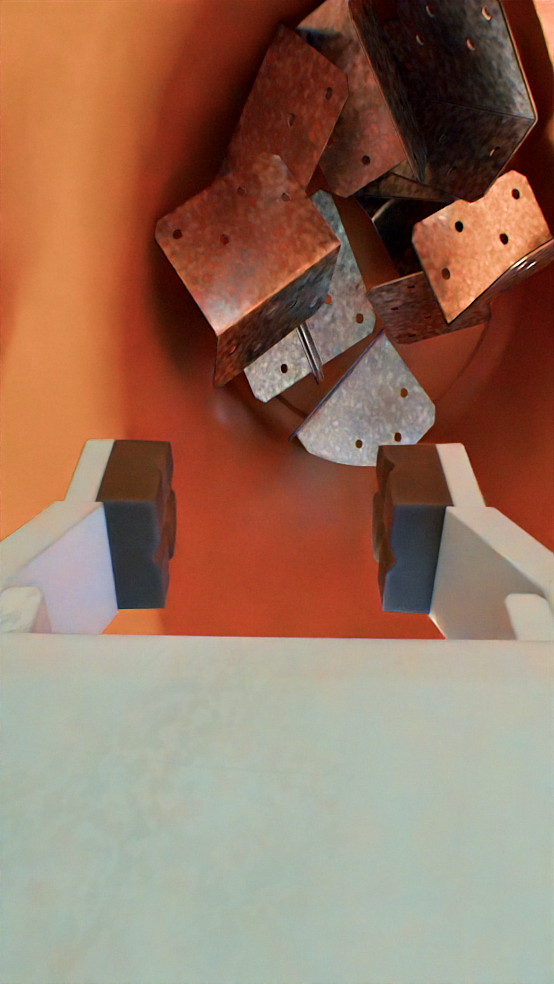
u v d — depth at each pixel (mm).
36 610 81
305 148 291
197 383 320
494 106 289
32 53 166
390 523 101
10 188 170
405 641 69
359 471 371
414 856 52
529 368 332
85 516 96
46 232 191
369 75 299
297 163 294
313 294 303
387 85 274
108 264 237
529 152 329
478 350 370
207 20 252
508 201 295
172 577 215
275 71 299
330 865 51
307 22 292
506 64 263
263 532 282
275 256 279
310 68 288
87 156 210
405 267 348
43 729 59
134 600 108
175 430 274
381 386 370
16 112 167
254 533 277
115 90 216
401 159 318
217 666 65
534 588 85
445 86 309
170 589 210
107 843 52
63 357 200
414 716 61
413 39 303
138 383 254
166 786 56
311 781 56
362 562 288
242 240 279
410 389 368
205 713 61
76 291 212
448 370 370
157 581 106
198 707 61
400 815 54
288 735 59
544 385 313
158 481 103
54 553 92
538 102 301
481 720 60
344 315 365
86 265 219
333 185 334
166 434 264
